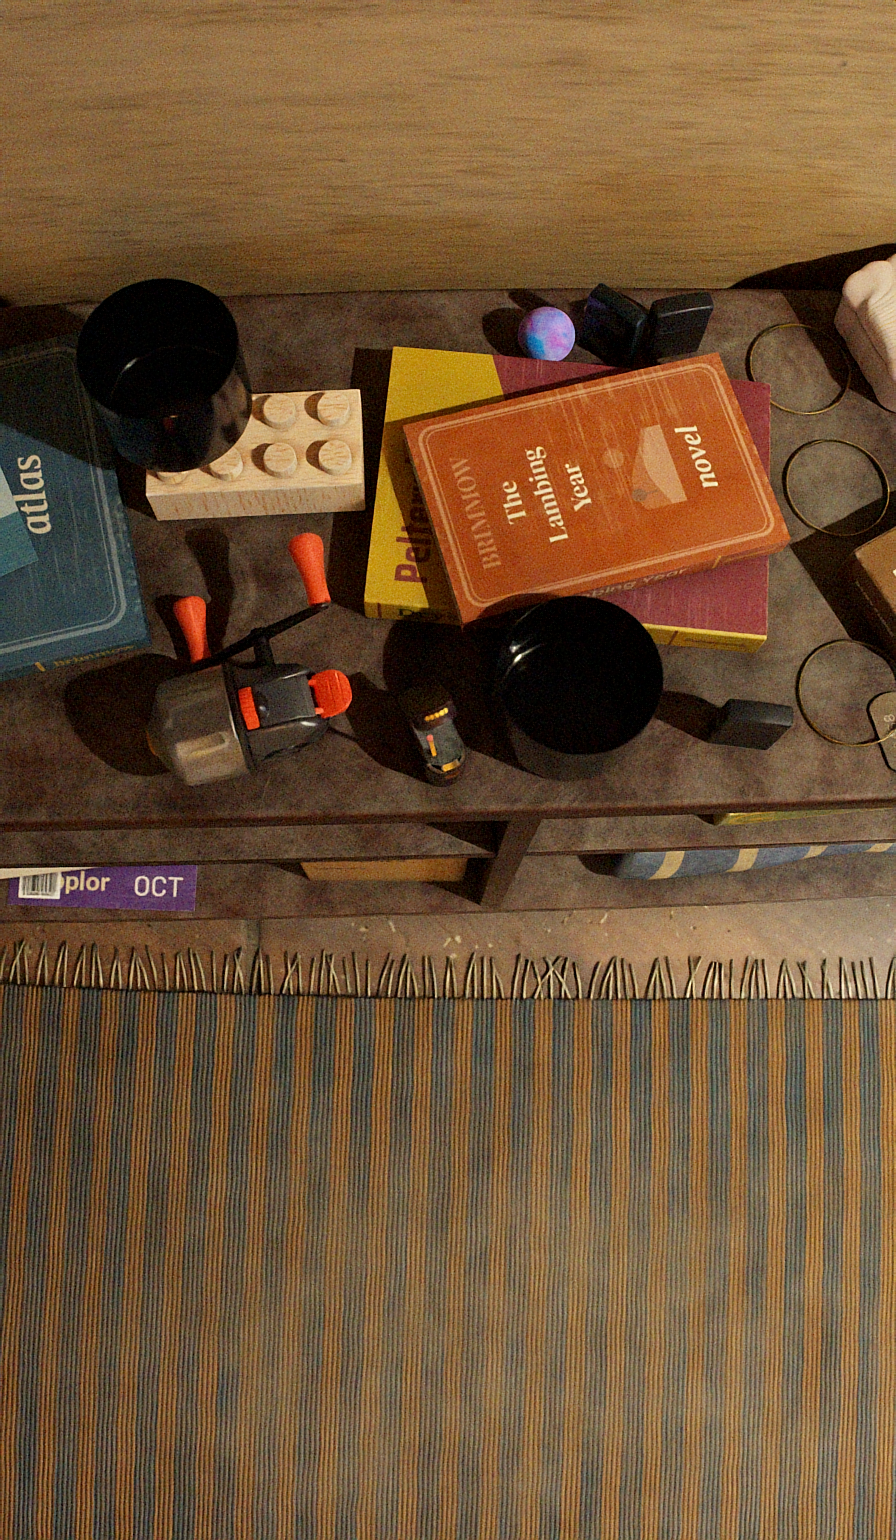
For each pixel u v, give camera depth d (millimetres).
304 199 803
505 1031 1524
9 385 826
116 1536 1379
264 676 735
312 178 783
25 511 804
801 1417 1418
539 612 746
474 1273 1455
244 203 805
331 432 795
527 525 773
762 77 699
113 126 726
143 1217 1469
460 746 745
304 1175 1480
